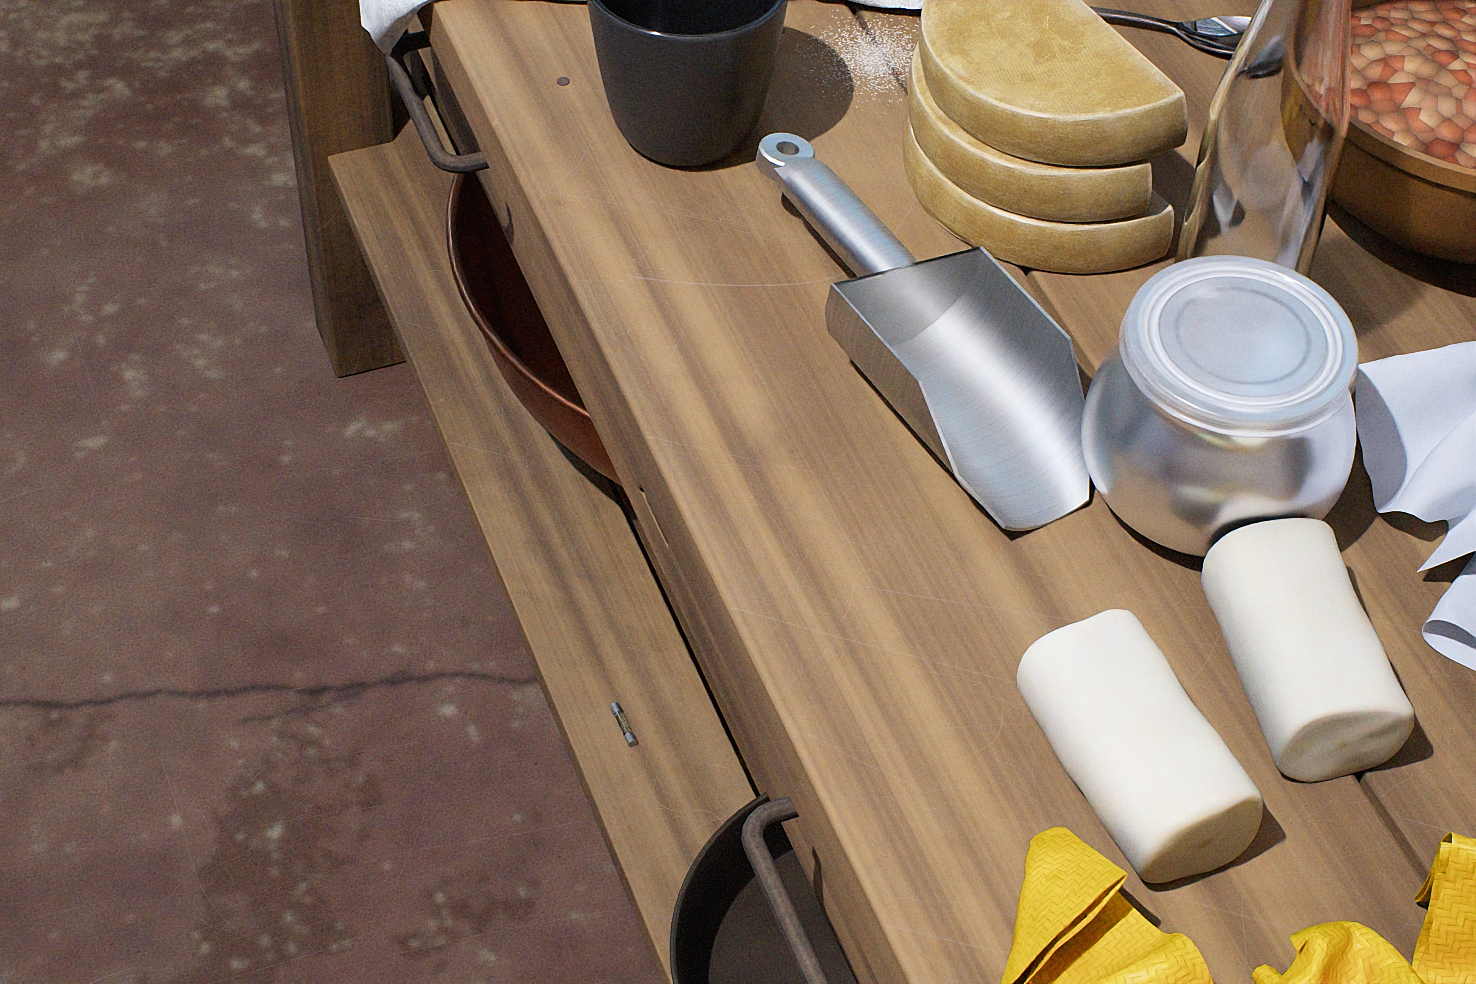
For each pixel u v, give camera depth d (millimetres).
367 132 1924
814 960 926
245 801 1819
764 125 1106
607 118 1106
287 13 1826
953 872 849
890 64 1136
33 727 1857
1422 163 974
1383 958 760
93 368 2104
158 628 1922
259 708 1875
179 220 2229
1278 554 892
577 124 1103
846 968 1457
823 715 892
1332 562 896
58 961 1726
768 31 1030
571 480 1712
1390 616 930
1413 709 861
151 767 1836
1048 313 1033
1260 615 878
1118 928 814
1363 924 840
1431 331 1032
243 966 1728
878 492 963
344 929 1750
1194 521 909
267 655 1908
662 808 1535
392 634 1925
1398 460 982
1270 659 870
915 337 1018
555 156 1088
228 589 1950
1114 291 1042
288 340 2133
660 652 1615
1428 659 917
